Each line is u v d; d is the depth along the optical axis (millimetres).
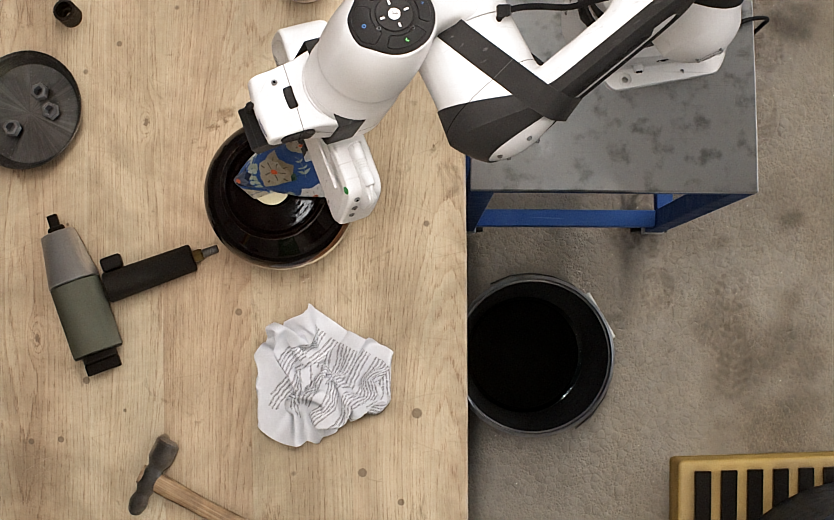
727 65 1700
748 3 1704
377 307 1581
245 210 1429
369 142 1591
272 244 1456
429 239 1585
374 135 1592
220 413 1575
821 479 2364
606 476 2465
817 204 2490
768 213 2489
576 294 2256
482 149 1113
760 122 2498
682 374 2474
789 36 2506
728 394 2472
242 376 1577
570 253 2486
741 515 2361
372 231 1586
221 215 1462
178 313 1581
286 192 1394
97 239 1586
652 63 1673
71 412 1575
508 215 2283
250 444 1573
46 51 1598
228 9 1600
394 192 1588
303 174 1373
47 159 1558
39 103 1582
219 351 1579
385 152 1591
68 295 1518
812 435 2468
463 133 1105
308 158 1326
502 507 2462
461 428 1574
